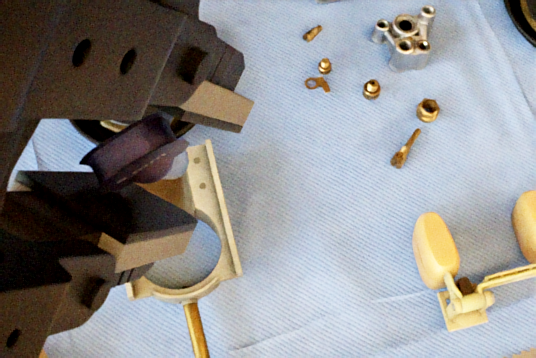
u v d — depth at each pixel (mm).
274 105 332
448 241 287
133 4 61
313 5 358
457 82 345
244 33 347
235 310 290
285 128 327
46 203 105
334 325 291
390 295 298
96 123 318
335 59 345
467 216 316
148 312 287
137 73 69
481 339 293
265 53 343
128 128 113
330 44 349
